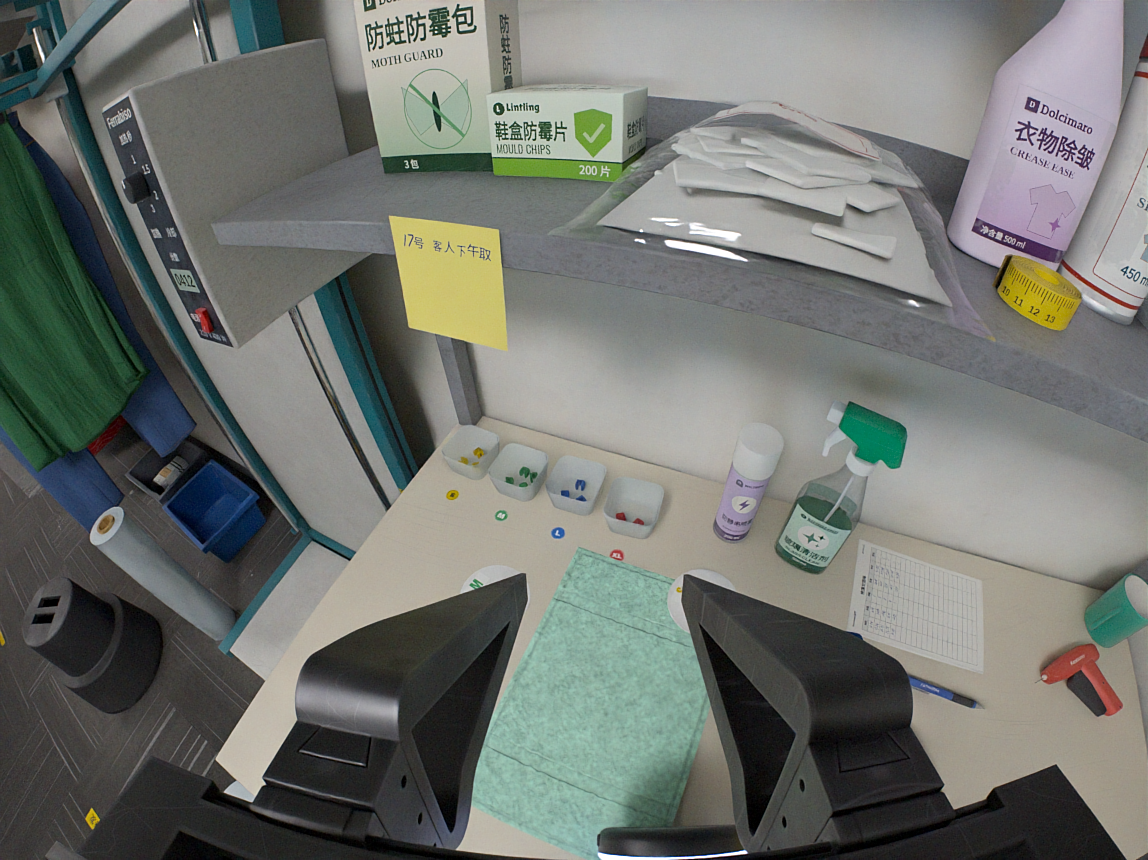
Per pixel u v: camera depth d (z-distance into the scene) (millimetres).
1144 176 144
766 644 81
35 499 1630
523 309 631
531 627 549
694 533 643
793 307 198
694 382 611
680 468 734
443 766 86
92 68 425
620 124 256
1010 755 396
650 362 616
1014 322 179
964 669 482
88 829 739
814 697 63
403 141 309
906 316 179
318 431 940
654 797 413
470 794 89
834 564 603
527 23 367
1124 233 168
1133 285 178
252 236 294
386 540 630
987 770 390
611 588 584
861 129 323
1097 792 333
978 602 541
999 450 488
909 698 62
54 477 810
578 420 745
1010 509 534
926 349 184
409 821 61
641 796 414
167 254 325
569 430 769
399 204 269
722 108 356
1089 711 408
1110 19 109
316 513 1368
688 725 465
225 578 1451
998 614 529
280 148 356
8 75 366
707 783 423
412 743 65
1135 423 151
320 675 64
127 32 366
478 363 739
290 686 475
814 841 53
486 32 239
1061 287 173
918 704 460
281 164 365
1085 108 143
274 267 402
